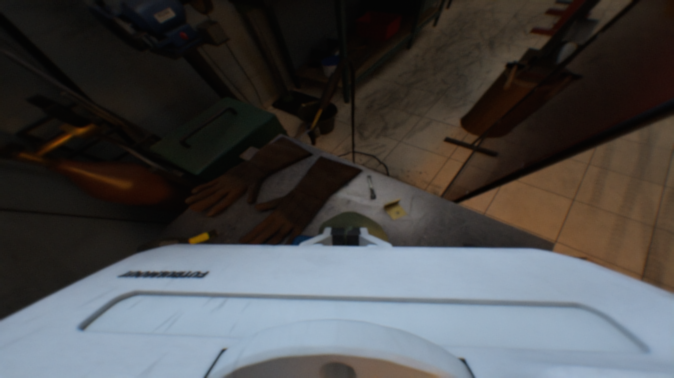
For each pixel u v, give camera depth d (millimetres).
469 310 57
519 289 63
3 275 303
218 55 1321
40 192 569
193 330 51
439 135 1583
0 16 597
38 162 436
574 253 1111
